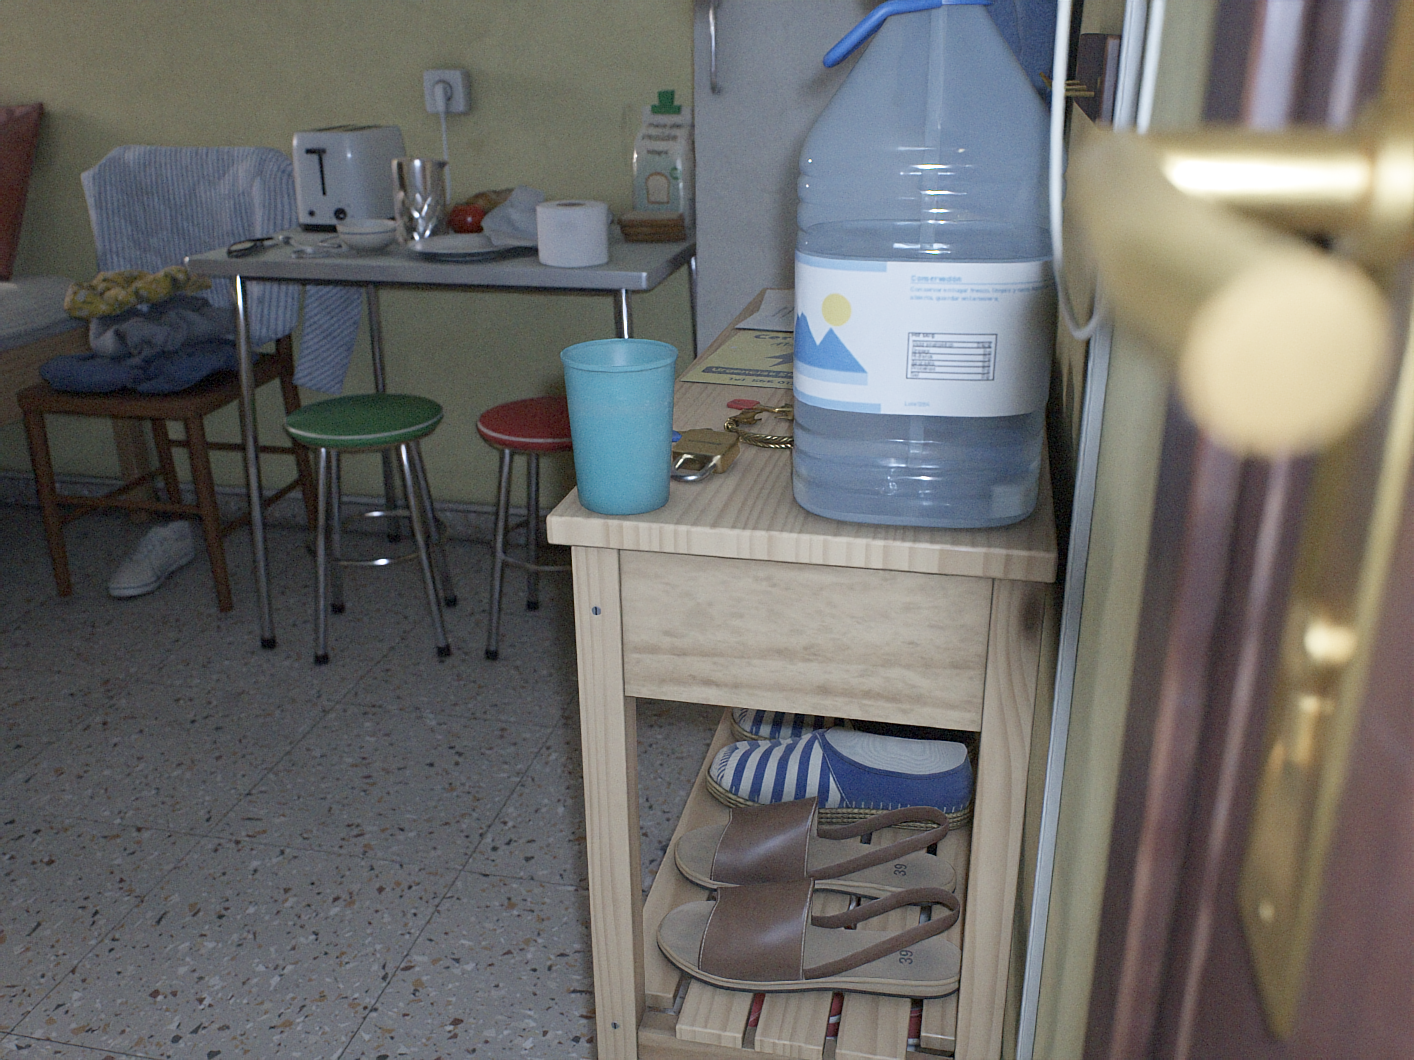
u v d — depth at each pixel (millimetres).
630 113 2494
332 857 1796
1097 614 649
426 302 2734
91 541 2927
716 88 1970
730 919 1001
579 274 1984
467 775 1992
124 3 2636
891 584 794
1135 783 384
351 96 2604
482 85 2537
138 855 1805
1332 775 225
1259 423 113
